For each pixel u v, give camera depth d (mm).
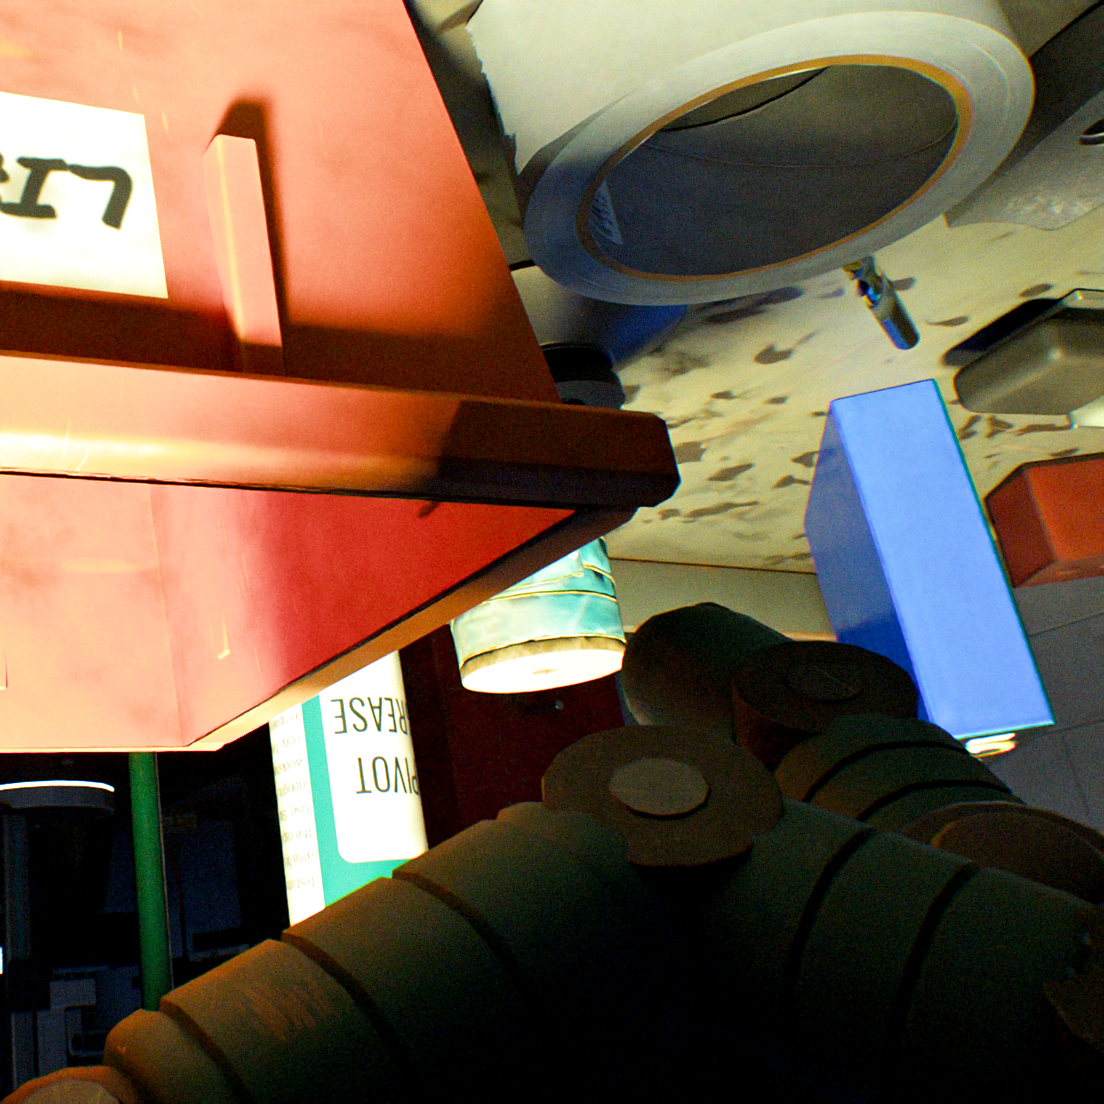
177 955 6273
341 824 446
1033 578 603
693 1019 138
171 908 6397
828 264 314
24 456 176
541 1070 126
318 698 467
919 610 467
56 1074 126
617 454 208
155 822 1359
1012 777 2621
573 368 403
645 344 427
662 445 212
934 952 121
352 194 232
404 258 228
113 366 183
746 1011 132
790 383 491
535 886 137
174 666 387
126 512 401
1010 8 298
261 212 213
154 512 402
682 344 453
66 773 4747
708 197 324
